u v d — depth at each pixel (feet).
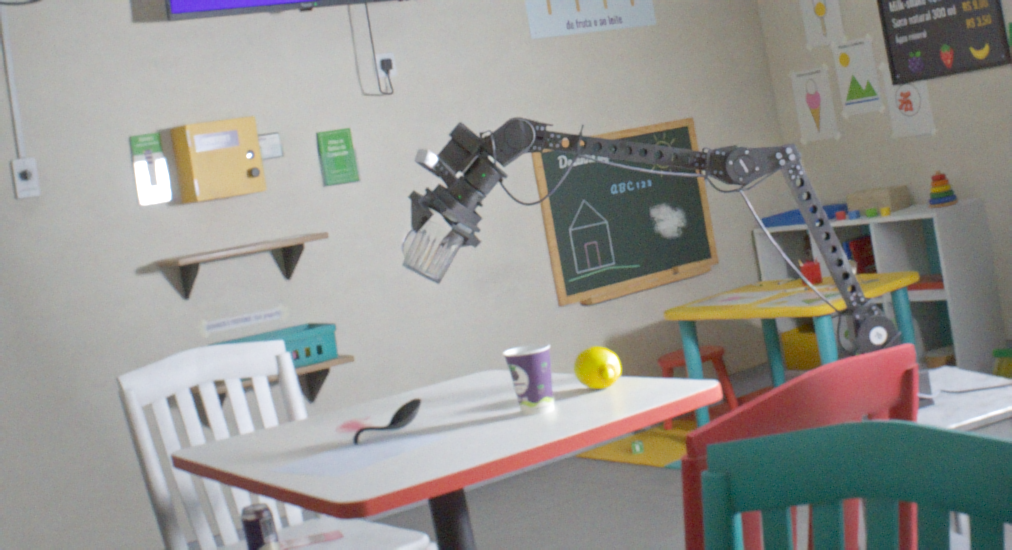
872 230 17.127
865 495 4.236
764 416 5.066
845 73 18.586
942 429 4.063
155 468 8.821
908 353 5.744
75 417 12.780
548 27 17.352
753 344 18.556
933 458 4.056
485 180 7.800
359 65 15.605
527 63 17.071
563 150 7.924
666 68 18.460
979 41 16.866
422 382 15.342
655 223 17.817
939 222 16.370
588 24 17.755
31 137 13.064
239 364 9.611
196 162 13.676
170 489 13.242
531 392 7.171
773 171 8.008
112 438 12.976
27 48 13.198
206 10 13.938
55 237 13.031
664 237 17.868
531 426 6.884
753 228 18.929
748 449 4.547
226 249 13.759
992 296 16.790
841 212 17.720
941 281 16.562
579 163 17.236
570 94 17.397
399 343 15.259
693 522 4.879
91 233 13.279
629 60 18.089
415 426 7.344
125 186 13.606
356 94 15.514
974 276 16.627
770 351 16.587
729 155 7.988
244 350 9.675
